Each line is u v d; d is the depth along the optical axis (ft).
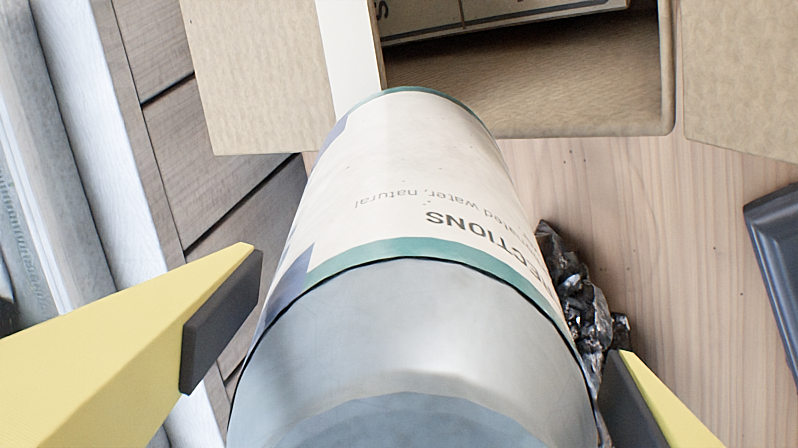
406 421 0.248
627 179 0.945
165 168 1.279
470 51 0.897
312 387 0.262
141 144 1.227
